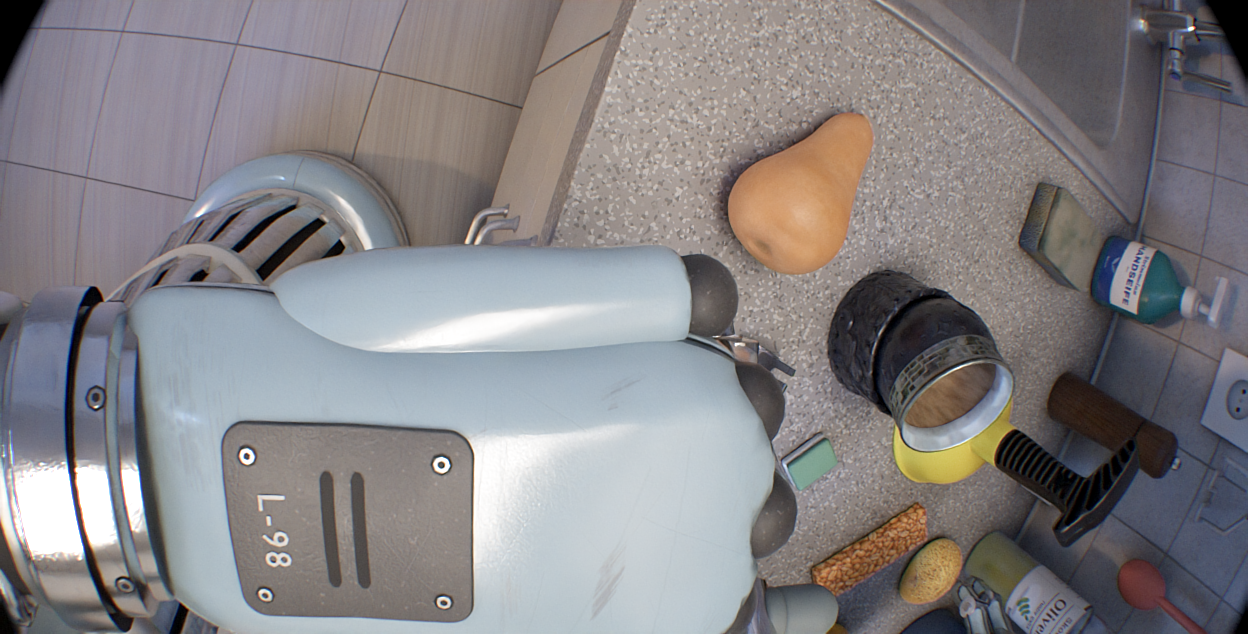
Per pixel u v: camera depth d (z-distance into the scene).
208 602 0.080
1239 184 0.357
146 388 0.075
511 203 0.822
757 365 0.115
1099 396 0.469
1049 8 0.520
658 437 0.099
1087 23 0.469
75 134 0.844
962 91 0.382
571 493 0.096
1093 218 0.470
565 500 0.096
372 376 0.090
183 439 0.075
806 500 0.459
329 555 0.085
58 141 0.829
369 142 1.090
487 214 0.828
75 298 0.069
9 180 0.790
